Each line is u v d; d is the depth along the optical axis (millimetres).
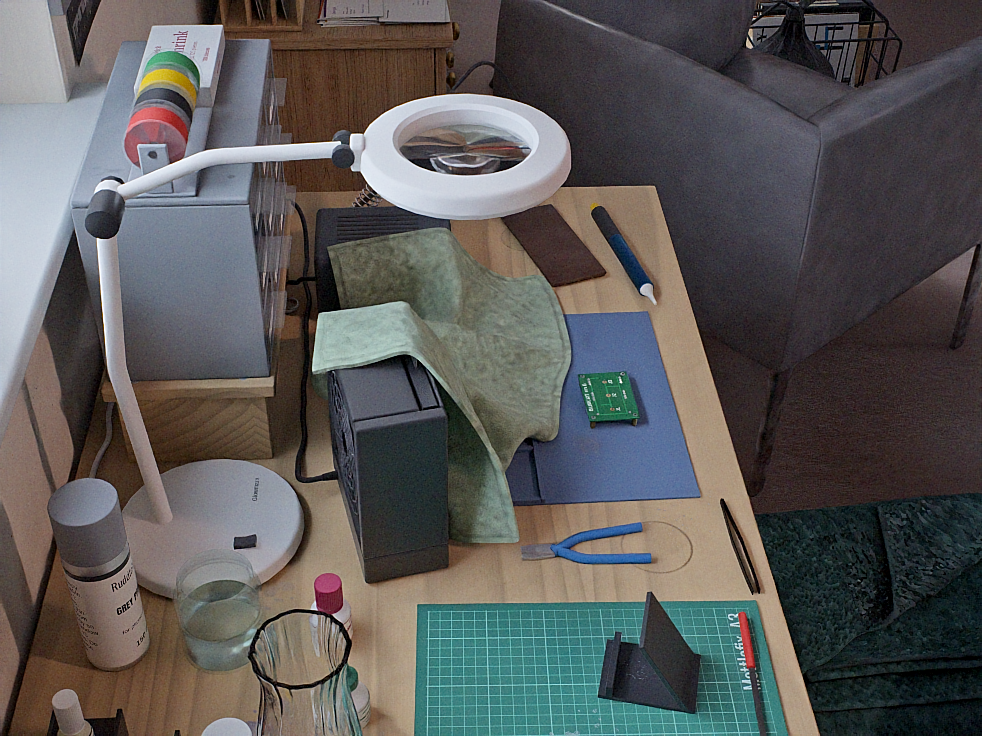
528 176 982
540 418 1340
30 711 1082
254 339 1230
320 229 1484
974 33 3894
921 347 2724
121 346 1091
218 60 1294
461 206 964
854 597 2008
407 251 1444
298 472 1281
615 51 2150
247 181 1152
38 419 1207
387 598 1182
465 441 1185
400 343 1134
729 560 1224
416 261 1443
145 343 1225
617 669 1116
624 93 2161
